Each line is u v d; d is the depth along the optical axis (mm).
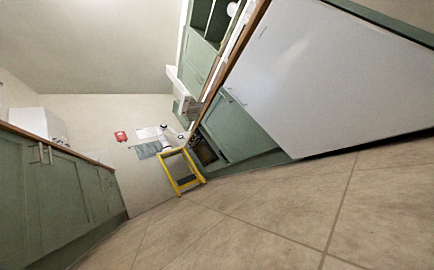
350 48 363
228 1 1017
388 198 200
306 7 401
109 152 1850
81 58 1779
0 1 1143
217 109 1030
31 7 1237
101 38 1669
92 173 1121
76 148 1723
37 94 1950
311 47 427
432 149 274
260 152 820
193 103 1996
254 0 631
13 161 513
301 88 494
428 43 283
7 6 1180
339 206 230
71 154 908
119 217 1394
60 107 1976
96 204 956
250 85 672
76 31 1515
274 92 584
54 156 756
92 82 2150
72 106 2058
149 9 1601
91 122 2017
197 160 1931
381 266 126
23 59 1549
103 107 2262
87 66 1900
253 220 308
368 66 350
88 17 1451
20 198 476
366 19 340
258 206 369
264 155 882
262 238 235
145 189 1738
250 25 554
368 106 377
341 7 359
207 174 1988
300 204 288
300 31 434
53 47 1560
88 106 2165
